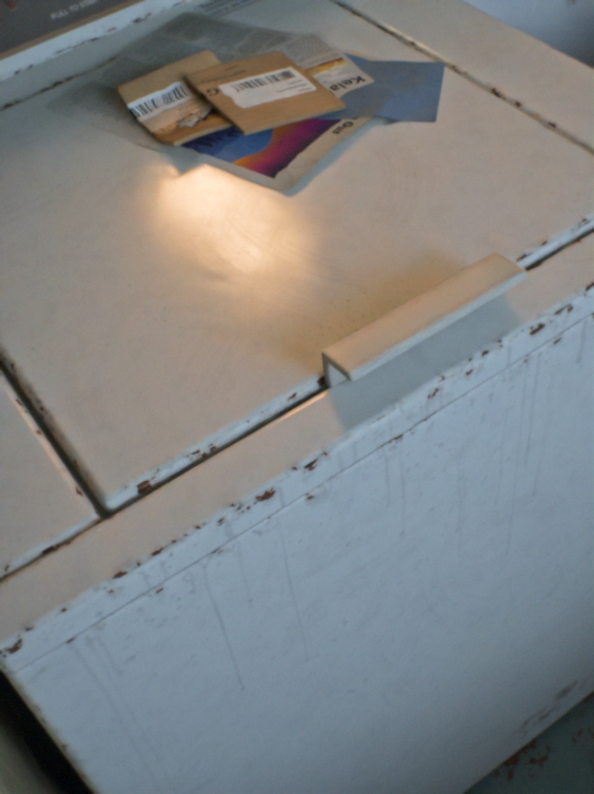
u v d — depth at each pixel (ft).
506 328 2.240
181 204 2.641
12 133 2.967
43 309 2.421
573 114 2.765
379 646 2.834
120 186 2.724
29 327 2.383
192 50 3.179
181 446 2.091
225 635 2.291
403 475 2.324
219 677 2.396
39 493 2.062
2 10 3.112
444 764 3.922
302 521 2.187
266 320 2.315
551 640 3.749
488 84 2.909
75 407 2.195
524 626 3.465
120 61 3.181
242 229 2.545
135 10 3.341
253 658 2.437
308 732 2.916
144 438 2.116
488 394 2.331
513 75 2.926
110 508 2.035
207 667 2.332
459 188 2.569
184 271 2.460
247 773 2.843
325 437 2.085
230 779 2.801
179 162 2.771
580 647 4.042
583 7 4.469
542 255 2.404
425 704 3.356
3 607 1.887
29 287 2.481
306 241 2.488
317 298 2.347
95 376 2.252
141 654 2.133
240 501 2.003
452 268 2.370
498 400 2.377
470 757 4.078
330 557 2.356
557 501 2.961
